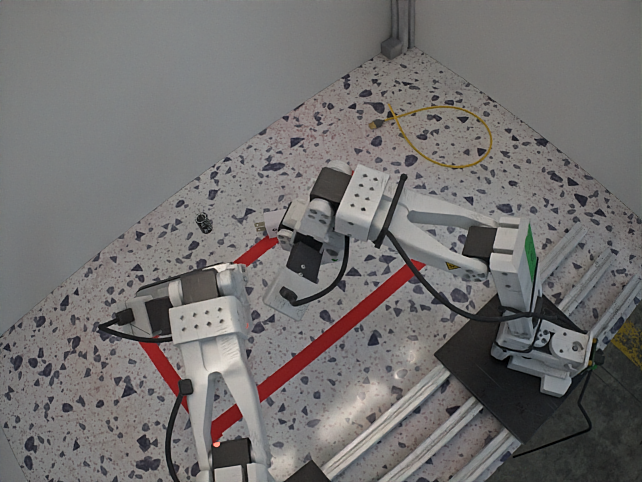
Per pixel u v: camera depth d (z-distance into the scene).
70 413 0.630
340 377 0.627
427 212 0.421
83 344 0.679
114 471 0.589
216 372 0.379
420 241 0.409
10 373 0.665
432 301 0.662
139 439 0.608
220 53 0.655
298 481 0.546
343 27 0.778
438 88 0.835
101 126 0.601
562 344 0.516
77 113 0.561
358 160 0.779
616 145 0.642
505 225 0.401
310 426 0.602
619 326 0.613
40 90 0.502
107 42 0.524
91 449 0.604
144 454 0.598
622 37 0.517
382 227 0.396
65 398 0.641
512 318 0.406
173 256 0.732
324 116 0.827
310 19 0.719
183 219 0.761
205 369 0.371
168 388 0.639
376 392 0.614
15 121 0.502
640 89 0.544
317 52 0.781
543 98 0.712
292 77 0.785
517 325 0.459
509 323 0.462
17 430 0.621
